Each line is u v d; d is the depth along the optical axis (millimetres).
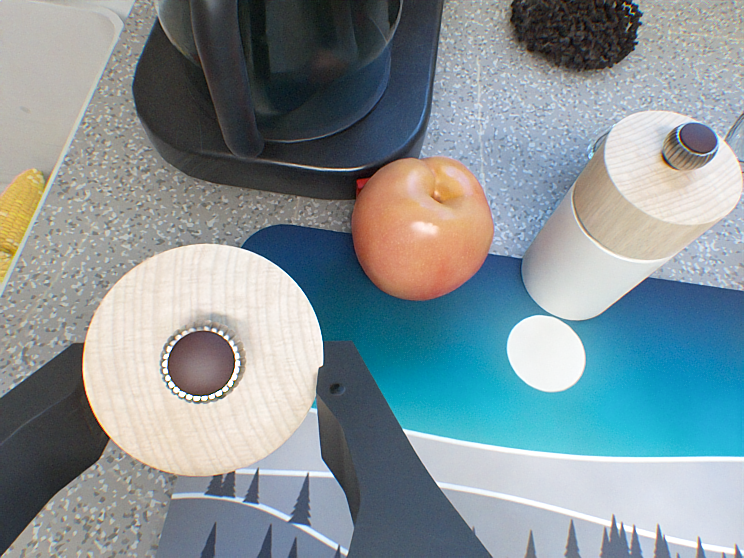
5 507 127
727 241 361
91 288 322
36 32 510
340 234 341
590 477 290
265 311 140
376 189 274
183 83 338
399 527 105
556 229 283
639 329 327
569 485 288
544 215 361
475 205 276
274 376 139
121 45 400
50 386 139
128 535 270
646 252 244
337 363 145
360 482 114
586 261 269
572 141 388
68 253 330
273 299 142
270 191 345
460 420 298
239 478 280
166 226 342
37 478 135
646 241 237
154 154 363
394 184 268
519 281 335
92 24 493
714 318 332
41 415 131
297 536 270
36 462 134
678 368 318
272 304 141
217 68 216
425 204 261
